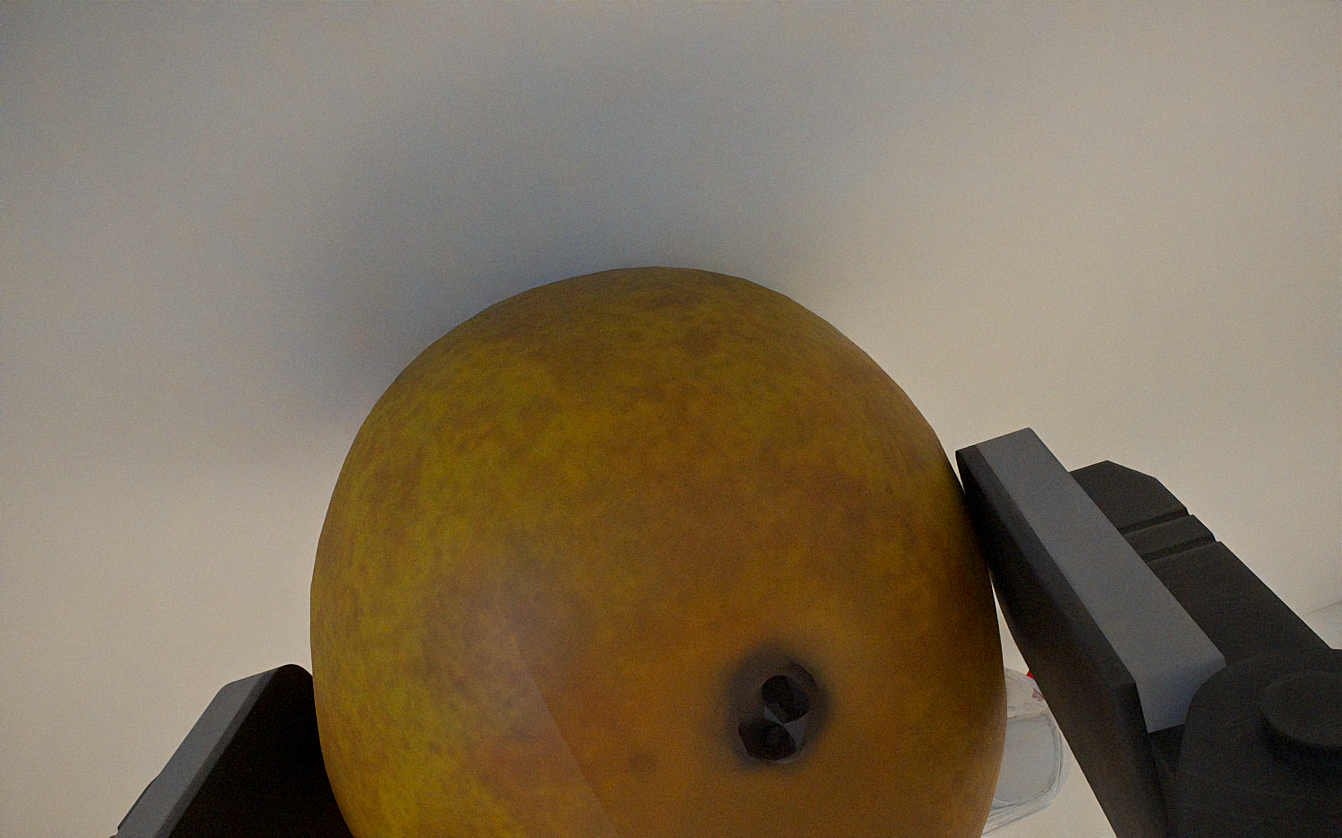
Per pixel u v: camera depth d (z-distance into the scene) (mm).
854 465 74
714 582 68
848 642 72
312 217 91
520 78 86
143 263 89
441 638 70
